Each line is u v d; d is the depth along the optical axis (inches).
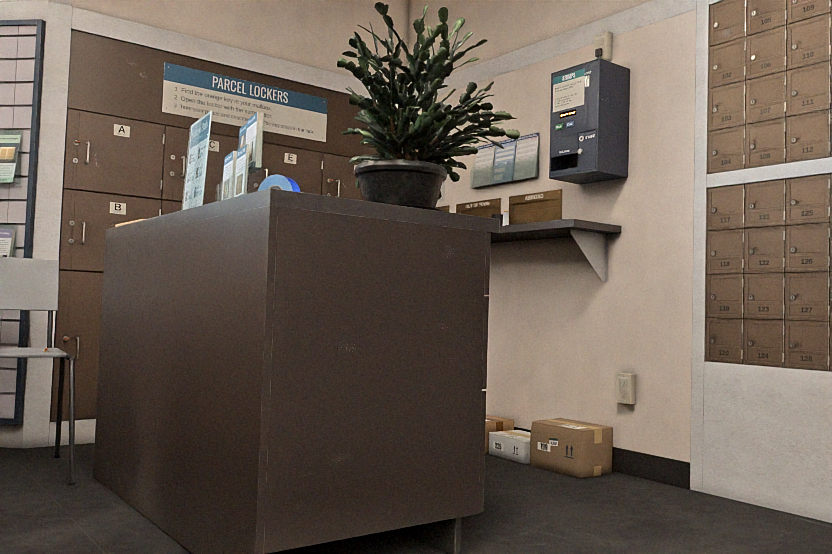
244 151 73.40
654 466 114.19
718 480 105.88
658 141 117.00
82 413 129.33
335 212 68.29
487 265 79.69
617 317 121.44
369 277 70.41
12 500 91.77
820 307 96.23
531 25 142.14
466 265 77.79
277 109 153.26
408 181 79.58
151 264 89.33
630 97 121.77
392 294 71.99
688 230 111.90
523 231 124.26
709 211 109.51
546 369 133.22
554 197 133.68
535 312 136.14
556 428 118.14
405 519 72.39
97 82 132.14
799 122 99.70
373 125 79.27
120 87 134.52
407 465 72.66
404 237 72.99
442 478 75.28
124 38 134.73
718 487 105.82
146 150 136.87
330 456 67.46
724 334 106.63
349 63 71.79
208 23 145.21
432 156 84.41
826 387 94.86
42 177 126.10
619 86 120.27
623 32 123.63
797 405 97.64
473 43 155.59
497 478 112.47
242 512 65.29
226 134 146.58
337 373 68.08
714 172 109.19
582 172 118.90
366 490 69.73
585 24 131.36
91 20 131.37
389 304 71.75
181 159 140.79
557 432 117.90
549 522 89.64
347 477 68.51
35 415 124.73
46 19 126.98
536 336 135.61
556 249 132.88
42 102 126.33
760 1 105.03
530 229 122.01
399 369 72.31
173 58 140.49
